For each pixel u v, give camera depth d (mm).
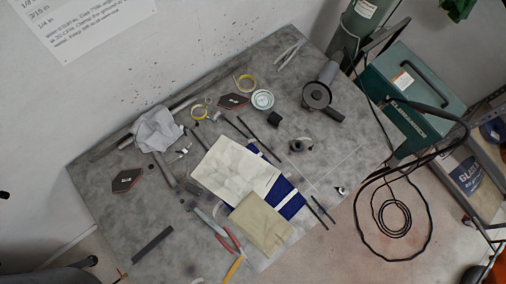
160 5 694
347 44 1294
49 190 1014
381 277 1692
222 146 997
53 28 535
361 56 1120
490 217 1737
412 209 1858
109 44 684
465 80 1643
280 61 1146
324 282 1672
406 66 1191
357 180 983
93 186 928
